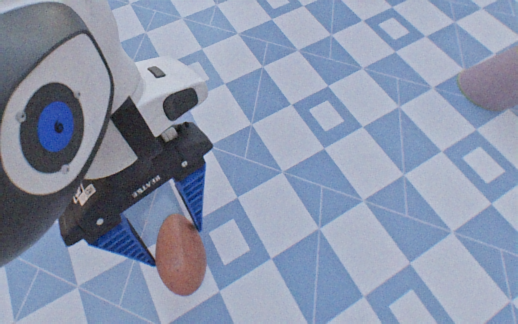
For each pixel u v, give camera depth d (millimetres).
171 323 319
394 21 524
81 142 114
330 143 416
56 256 351
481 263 344
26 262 348
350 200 379
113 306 327
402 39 504
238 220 368
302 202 378
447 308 323
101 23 169
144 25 524
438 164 400
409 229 362
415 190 384
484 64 429
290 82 465
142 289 334
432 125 427
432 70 473
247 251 352
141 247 296
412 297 328
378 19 526
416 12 534
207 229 364
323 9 539
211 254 350
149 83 220
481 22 521
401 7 540
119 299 330
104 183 247
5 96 84
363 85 461
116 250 279
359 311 323
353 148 412
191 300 329
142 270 343
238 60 486
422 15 530
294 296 330
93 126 122
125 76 192
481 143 414
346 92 455
